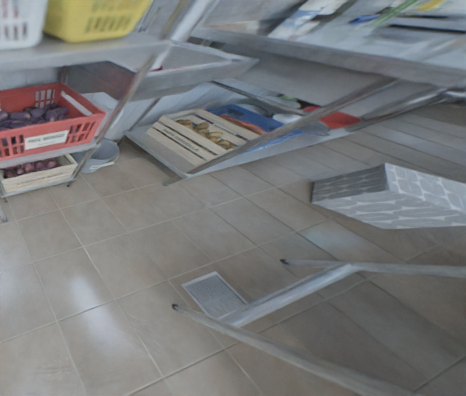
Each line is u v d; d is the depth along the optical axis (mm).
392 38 496
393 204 833
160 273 814
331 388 580
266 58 609
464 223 746
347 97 484
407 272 556
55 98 767
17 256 879
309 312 709
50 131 541
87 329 692
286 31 581
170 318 708
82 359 639
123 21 318
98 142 665
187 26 695
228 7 635
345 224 945
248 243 893
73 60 319
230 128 1024
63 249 896
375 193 844
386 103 460
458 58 382
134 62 694
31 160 646
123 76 495
